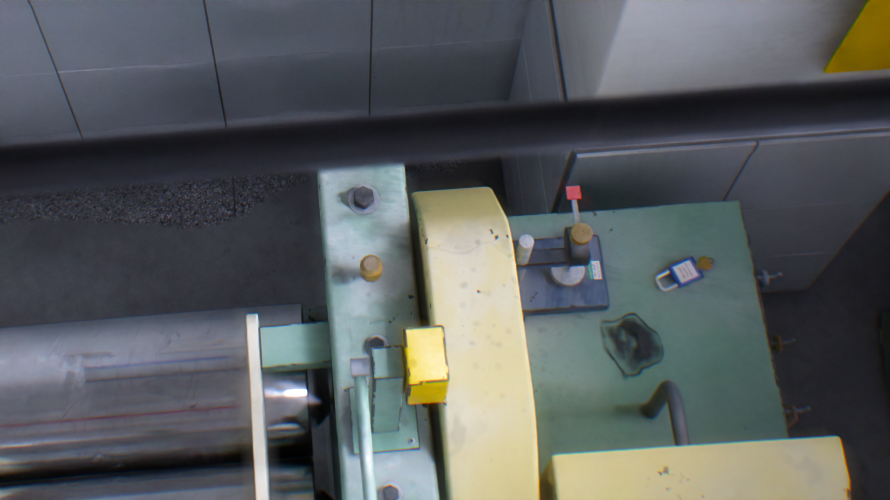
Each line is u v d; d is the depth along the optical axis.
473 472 2.241
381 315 2.335
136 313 3.601
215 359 2.420
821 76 2.569
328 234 2.387
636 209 2.719
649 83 2.546
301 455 2.457
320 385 2.459
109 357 2.428
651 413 2.549
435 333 1.996
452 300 2.291
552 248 2.572
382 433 2.257
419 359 1.983
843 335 3.554
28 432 2.402
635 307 2.650
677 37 2.401
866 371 3.521
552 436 2.566
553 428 2.571
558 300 2.626
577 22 2.662
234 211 3.695
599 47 2.489
